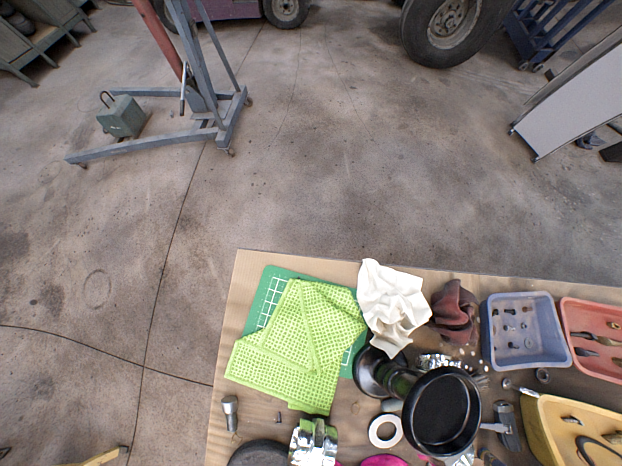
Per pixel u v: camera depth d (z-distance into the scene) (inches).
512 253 52.51
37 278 50.03
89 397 40.52
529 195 59.02
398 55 82.34
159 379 43.01
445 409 7.63
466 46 65.75
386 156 62.37
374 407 14.12
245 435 13.46
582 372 14.22
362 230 54.74
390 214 56.19
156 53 86.54
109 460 36.62
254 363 15.02
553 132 54.49
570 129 51.26
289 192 58.27
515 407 13.46
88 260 52.06
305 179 59.59
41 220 56.47
